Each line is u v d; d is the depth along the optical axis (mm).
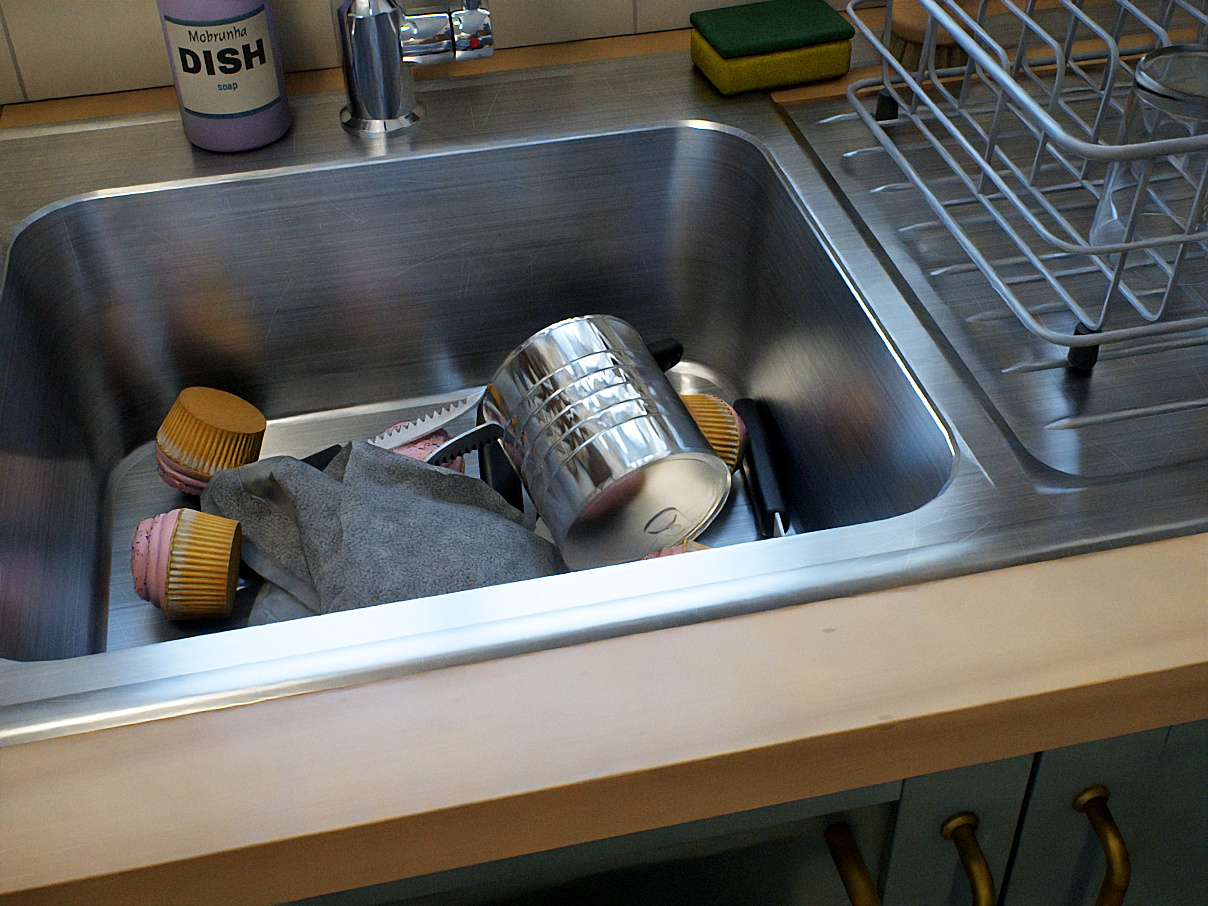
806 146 879
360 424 955
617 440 773
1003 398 691
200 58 840
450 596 588
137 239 869
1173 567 596
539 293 949
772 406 905
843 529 614
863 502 772
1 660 566
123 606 830
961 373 697
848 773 550
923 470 693
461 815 515
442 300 936
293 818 509
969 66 850
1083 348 696
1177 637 566
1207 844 726
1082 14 785
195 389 892
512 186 902
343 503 792
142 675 558
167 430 872
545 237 927
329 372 948
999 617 576
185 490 882
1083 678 551
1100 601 582
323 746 533
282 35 954
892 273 766
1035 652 562
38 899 493
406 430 857
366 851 516
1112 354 713
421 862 526
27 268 828
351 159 873
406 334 944
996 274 725
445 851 526
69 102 944
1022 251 791
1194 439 665
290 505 836
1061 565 598
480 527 795
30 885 490
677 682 553
